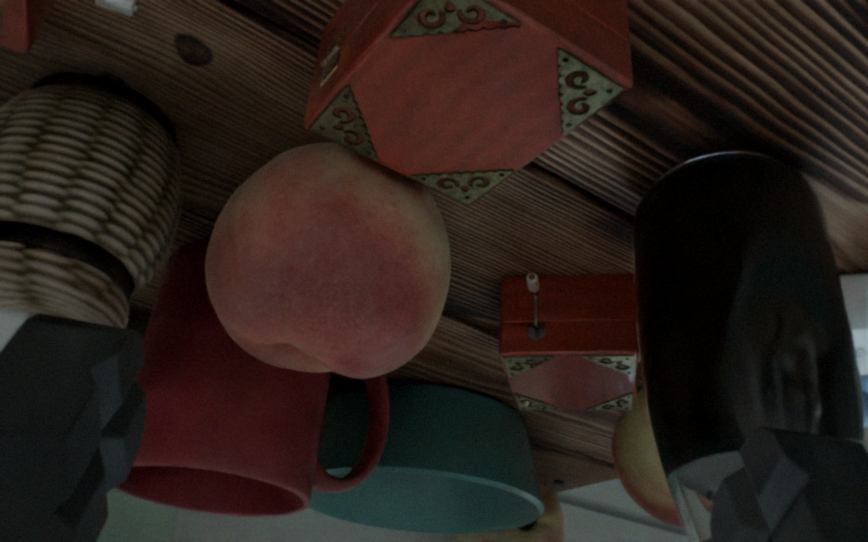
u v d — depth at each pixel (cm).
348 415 43.7
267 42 22.5
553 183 27.3
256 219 22.3
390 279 22.2
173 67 23.7
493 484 41.1
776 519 7.6
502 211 28.9
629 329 30.6
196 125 26.0
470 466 40.8
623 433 38.7
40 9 18.1
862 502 7.0
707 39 21.2
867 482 7.2
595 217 28.8
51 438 6.0
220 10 21.6
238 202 23.2
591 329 31.0
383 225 22.3
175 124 26.0
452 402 43.2
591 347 30.6
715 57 21.7
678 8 20.3
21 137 21.7
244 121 25.6
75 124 22.2
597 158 25.9
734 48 21.4
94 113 22.8
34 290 20.2
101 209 21.8
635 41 21.4
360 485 52.3
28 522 6.6
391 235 22.3
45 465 6.2
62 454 6.1
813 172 25.7
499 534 53.3
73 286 20.8
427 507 53.1
